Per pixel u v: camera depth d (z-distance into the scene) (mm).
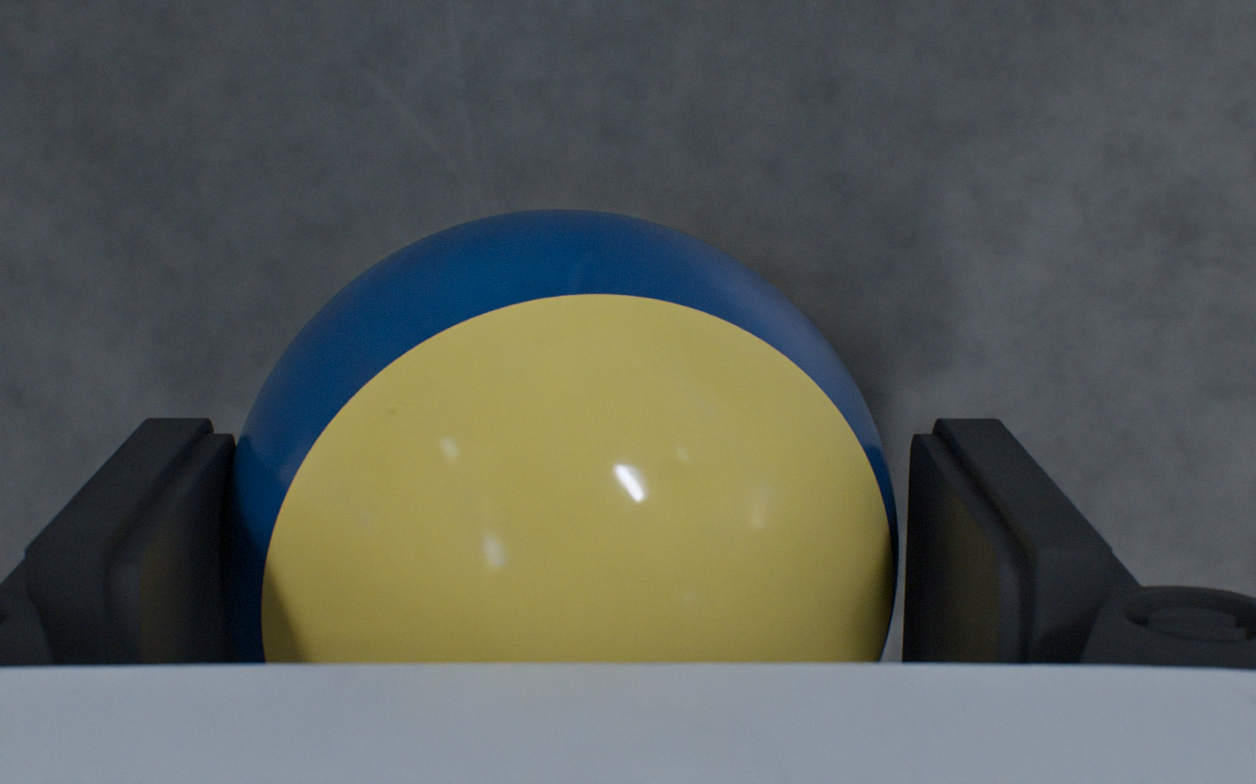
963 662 143
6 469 208
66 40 203
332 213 200
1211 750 82
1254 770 80
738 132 194
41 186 204
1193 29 187
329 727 83
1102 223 190
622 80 195
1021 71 190
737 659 142
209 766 78
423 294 149
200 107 201
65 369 206
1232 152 187
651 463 140
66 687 91
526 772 76
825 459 148
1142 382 190
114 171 203
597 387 141
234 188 202
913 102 191
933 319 193
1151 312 190
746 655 142
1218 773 79
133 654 130
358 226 200
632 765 77
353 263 200
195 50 201
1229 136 187
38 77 204
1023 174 190
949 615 149
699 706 86
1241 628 122
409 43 198
